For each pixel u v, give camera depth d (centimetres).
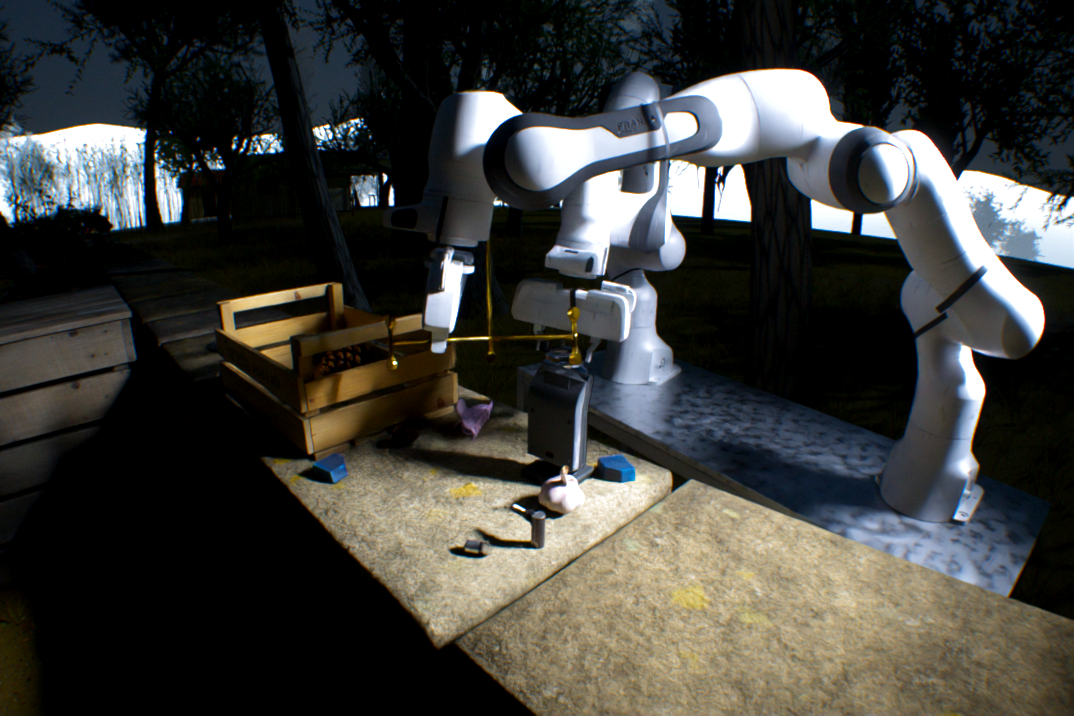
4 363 123.9
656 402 123.1
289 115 277.7
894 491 78.4
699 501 70.6
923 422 73.4
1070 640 38.5
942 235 60.0
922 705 36.3
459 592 54.4
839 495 82.9
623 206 90.3
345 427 83.5
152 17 1587.4
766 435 105.7
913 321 75.8
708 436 105.9
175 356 131.4
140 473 160.4
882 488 82.2
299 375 76.4
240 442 87.5
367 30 408.9
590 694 41.9
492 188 55.6
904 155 51.9
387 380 87.5
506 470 79.2
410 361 90.1
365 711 90.2
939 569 62.5
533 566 59.3
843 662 42.5
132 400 154.7
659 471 78.7
